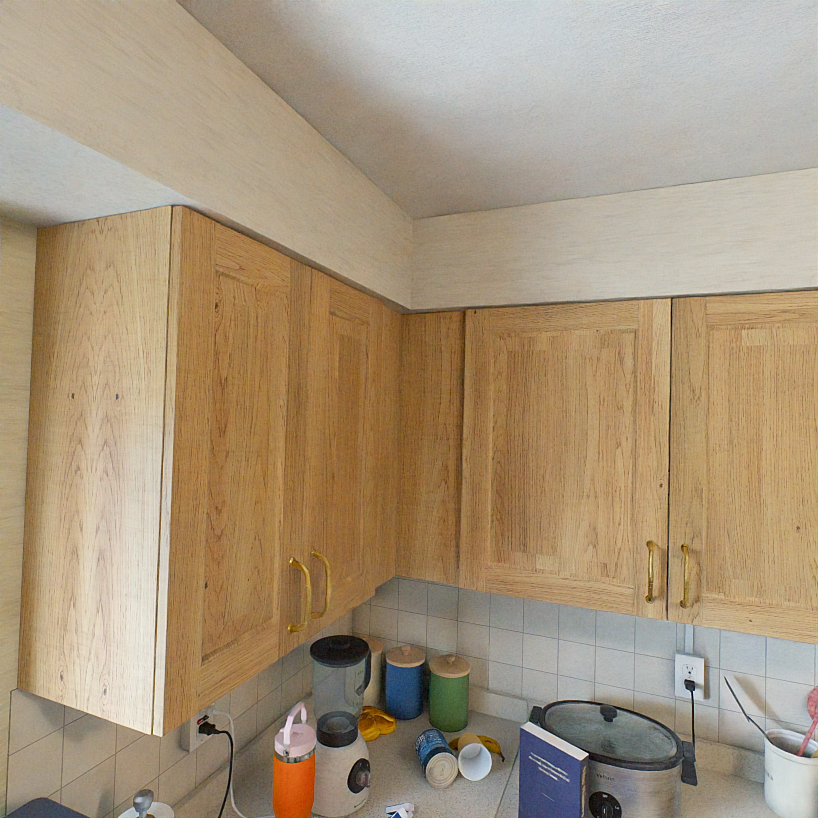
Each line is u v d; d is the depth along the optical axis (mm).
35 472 872
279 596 997
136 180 697
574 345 1348
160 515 766
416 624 1823
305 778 1134
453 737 1578
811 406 1151
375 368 1351
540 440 1371
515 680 1688
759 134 1022
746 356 1200
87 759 987
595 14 731
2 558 853
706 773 1446
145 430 780
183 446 778
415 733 1592
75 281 849
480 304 1420
